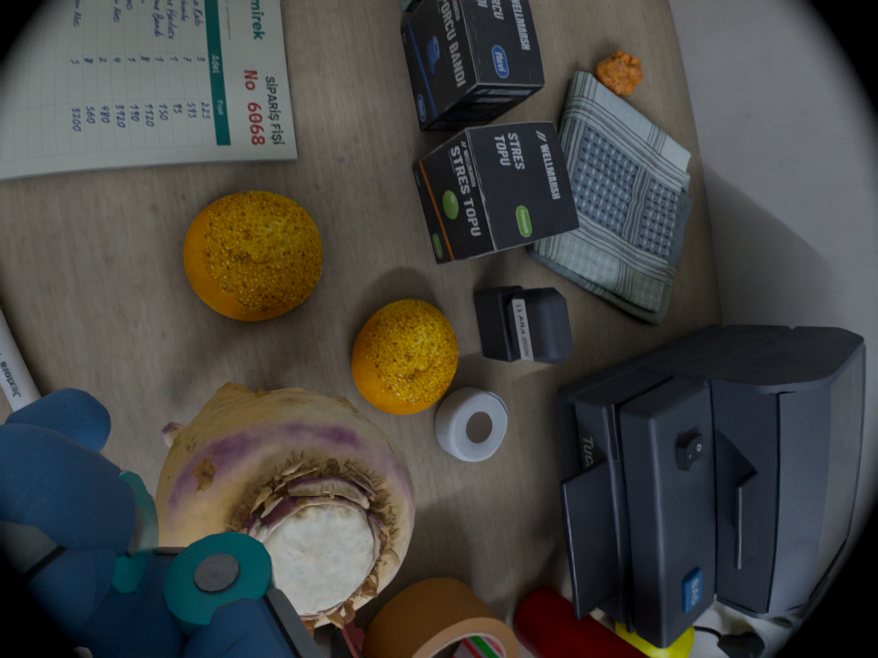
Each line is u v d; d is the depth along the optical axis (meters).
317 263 0.244
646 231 0.389
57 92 0.197
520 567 0.345
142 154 0.219
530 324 0.266
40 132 0.195
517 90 0.257
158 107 0.222
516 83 0.248
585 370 0.377
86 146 0.206
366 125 0.284
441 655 0.311
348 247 0.278
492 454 0.331
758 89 0.400
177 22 0.225
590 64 0.384
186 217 0.235
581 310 0.375
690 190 0.455
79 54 0.201
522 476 0.345
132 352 0.222
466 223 0.261
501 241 0.248
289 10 0.259
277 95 0.252
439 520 0.310
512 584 0.342
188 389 0.235
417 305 0.273
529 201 0.256
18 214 0.195
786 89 0.375
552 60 0.361
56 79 0.197
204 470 0.121
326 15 0.270
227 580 0.052
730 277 0.474
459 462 0.317
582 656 0.279
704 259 0.467
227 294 0.218
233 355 0.247
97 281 0.214
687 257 0.451
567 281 0.367
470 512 0.322
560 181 0.267
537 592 0.348
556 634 0.304
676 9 0.452
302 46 0.264
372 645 0.263
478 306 0.316
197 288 0.220
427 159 0.278
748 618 0.381
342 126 0.276
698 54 0.445
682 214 0.418
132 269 0.222
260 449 0.124
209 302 0.223
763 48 0.383
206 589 0.050
